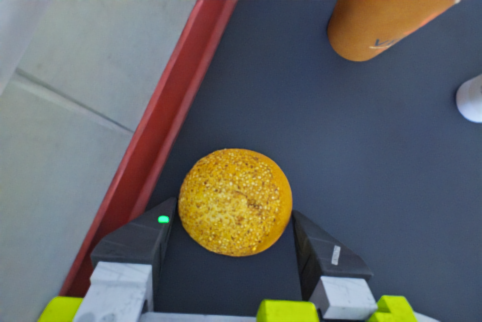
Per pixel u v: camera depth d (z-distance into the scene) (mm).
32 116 142
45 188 174
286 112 193
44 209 182
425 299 184
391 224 188
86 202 233
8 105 126
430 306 183
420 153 196
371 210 189
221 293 177
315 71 198
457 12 211
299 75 197
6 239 159
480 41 209
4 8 93
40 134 152
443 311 184
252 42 198
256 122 191
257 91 194
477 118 195
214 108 191
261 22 200
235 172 152
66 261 241
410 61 204
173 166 184
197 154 186
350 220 187
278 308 101
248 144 189
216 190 149
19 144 141
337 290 118
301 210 186
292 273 181
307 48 200
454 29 209
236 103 192
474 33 209
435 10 132
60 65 146
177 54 150
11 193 149
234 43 197
